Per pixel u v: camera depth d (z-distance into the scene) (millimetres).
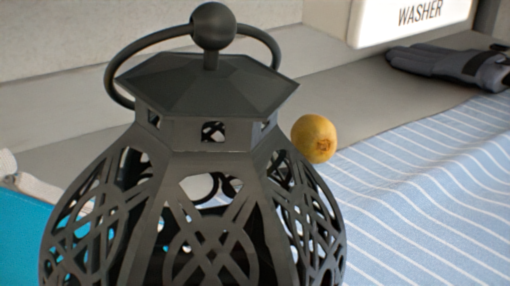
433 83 903
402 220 611
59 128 690
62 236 231
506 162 715
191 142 209
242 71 221
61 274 231
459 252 578
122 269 205
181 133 207
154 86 212
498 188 672
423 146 741
